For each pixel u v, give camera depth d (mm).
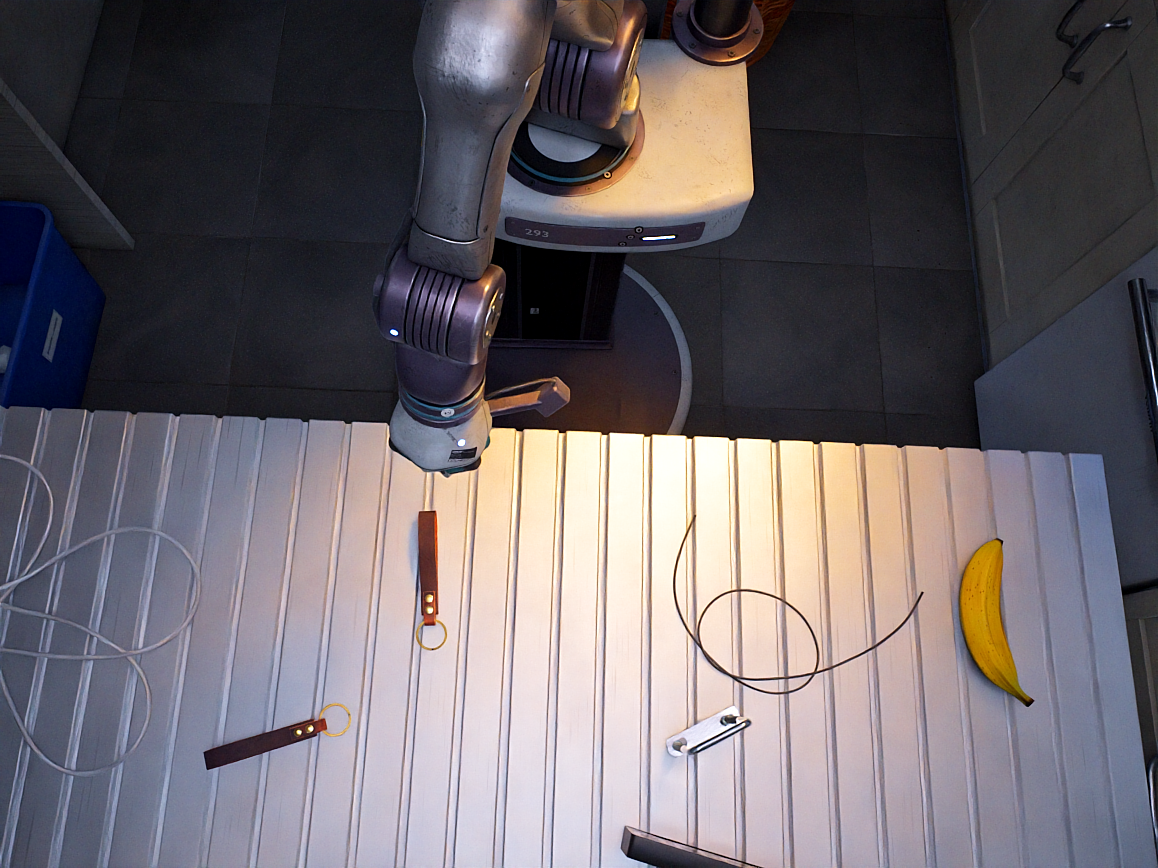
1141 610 1292
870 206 2028
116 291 1909
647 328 1662
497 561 972
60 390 1736
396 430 666
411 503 987
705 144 856
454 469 703
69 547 961
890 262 1988
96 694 918
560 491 1009
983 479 1028
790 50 2146
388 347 1891
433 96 464
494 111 465
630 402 1618
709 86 875
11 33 1773
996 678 925
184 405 1840
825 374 1905
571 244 882
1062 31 1490
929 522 999
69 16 1974
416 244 529
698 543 984
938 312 1956
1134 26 1356
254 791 897
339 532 987
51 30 1909
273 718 918
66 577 952
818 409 1883
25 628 935
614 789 908
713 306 1943
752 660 950
